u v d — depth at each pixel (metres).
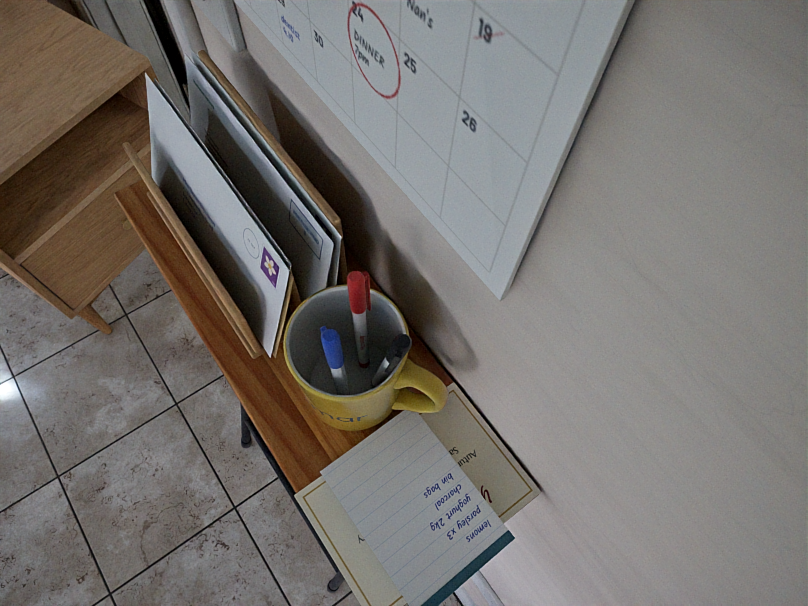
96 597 1.304
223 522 1.382
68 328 1.601
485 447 0.425
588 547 0.399
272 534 1.373
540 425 0.351
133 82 1.274
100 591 1.310
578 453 0.325
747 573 0.243
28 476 1.419
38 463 1.434
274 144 0.398
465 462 0.419
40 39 1.199
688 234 0.169
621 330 0.224
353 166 0.384
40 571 1.325
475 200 0.246
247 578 1.329
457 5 0.187
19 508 1.385
